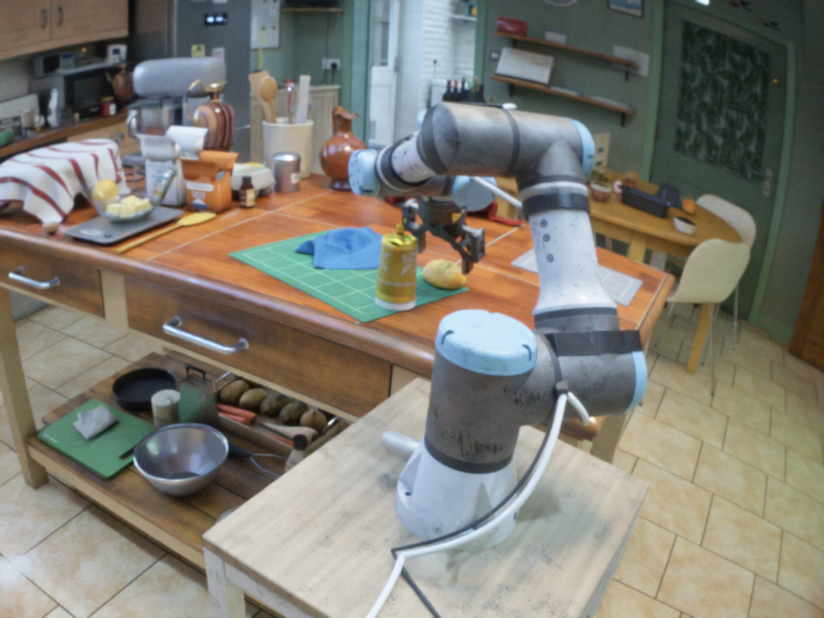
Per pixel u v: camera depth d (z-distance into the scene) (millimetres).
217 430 1910
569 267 590
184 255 1186
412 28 4977
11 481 2086
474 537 589
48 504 2006
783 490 2145
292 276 1099
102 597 1734
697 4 2375
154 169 1409
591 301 581
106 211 1315
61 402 2443
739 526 1985
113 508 1784
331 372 1063
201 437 1803
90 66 2827
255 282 1083
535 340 567
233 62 3099
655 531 1965
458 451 609
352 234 1182
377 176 750
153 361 2273
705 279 2192
